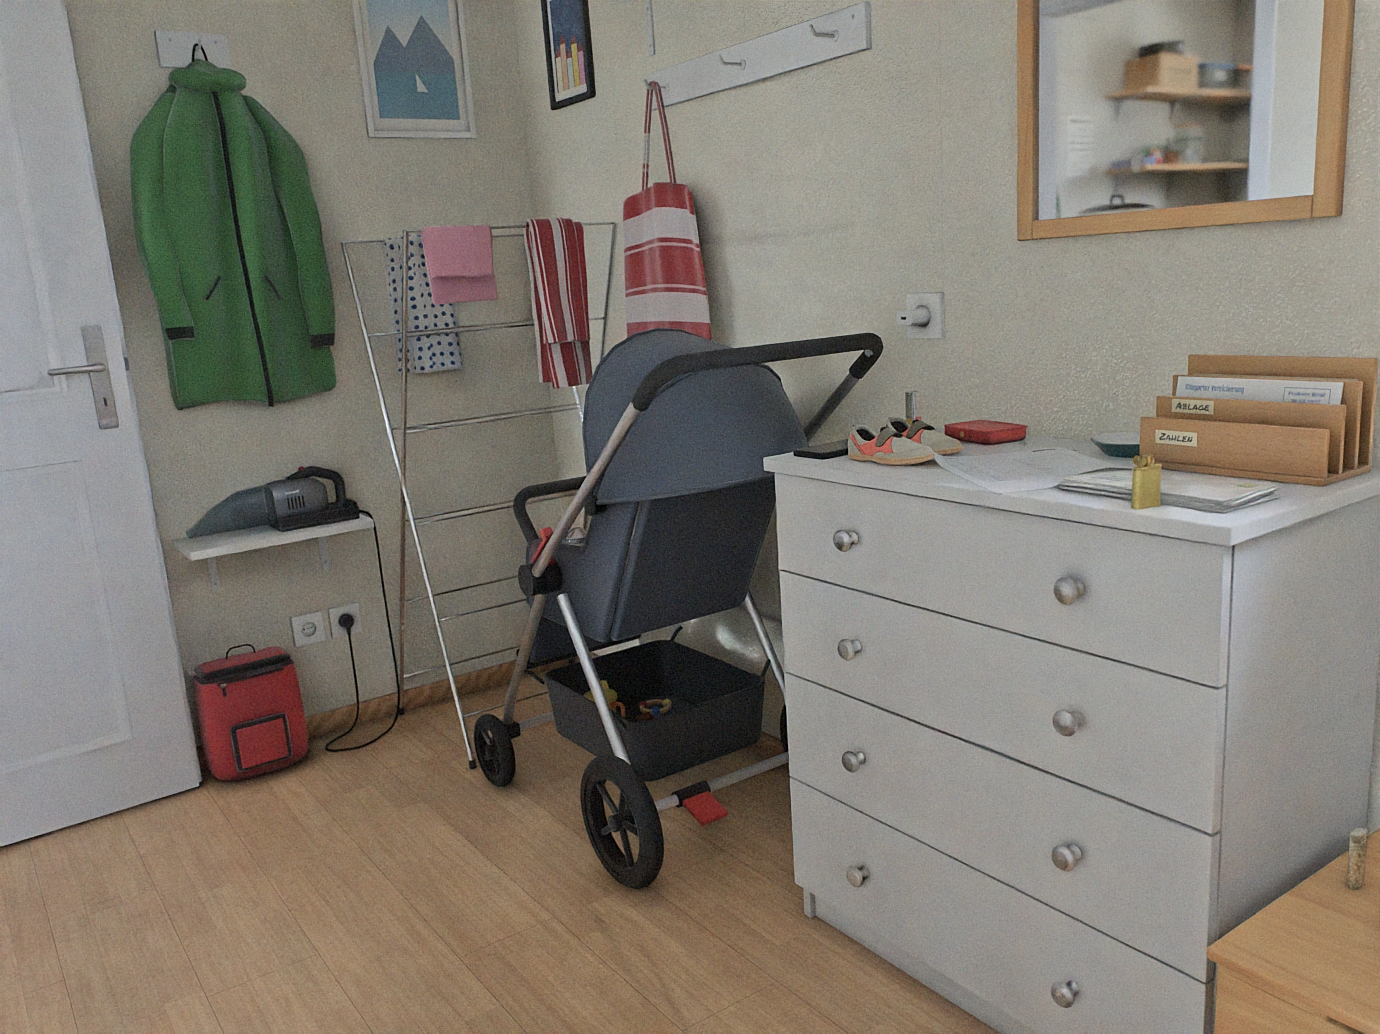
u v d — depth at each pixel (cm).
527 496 249.0
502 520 326.8
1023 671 148.8
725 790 254.9
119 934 213.1
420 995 188.3
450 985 190.5
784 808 244.6
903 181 203.4
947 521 155.1
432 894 219.6
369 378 298.2
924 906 173.7
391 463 305.1
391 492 306.3
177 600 278.5
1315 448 135.7
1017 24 175.4
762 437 199.6
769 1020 176.1
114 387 251.2
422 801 259.9
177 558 277.1
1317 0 140.6
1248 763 132.3
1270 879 139.9
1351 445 139.4
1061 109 172.9
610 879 220.6
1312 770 142.1
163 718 267.4
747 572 235.7
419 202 299.0
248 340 269.6
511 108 310.0
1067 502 137.1
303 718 282.7
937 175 196.7
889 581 166.9
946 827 166.4
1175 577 127.9
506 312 318.0
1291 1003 119.6
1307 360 145.5
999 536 148.0
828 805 189.1
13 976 201.8
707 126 246.8
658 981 187.7
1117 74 164.3
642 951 196.3
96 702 258.1
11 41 230.8
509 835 241.0
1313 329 149.4
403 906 216.0
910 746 169.7
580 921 206.8
